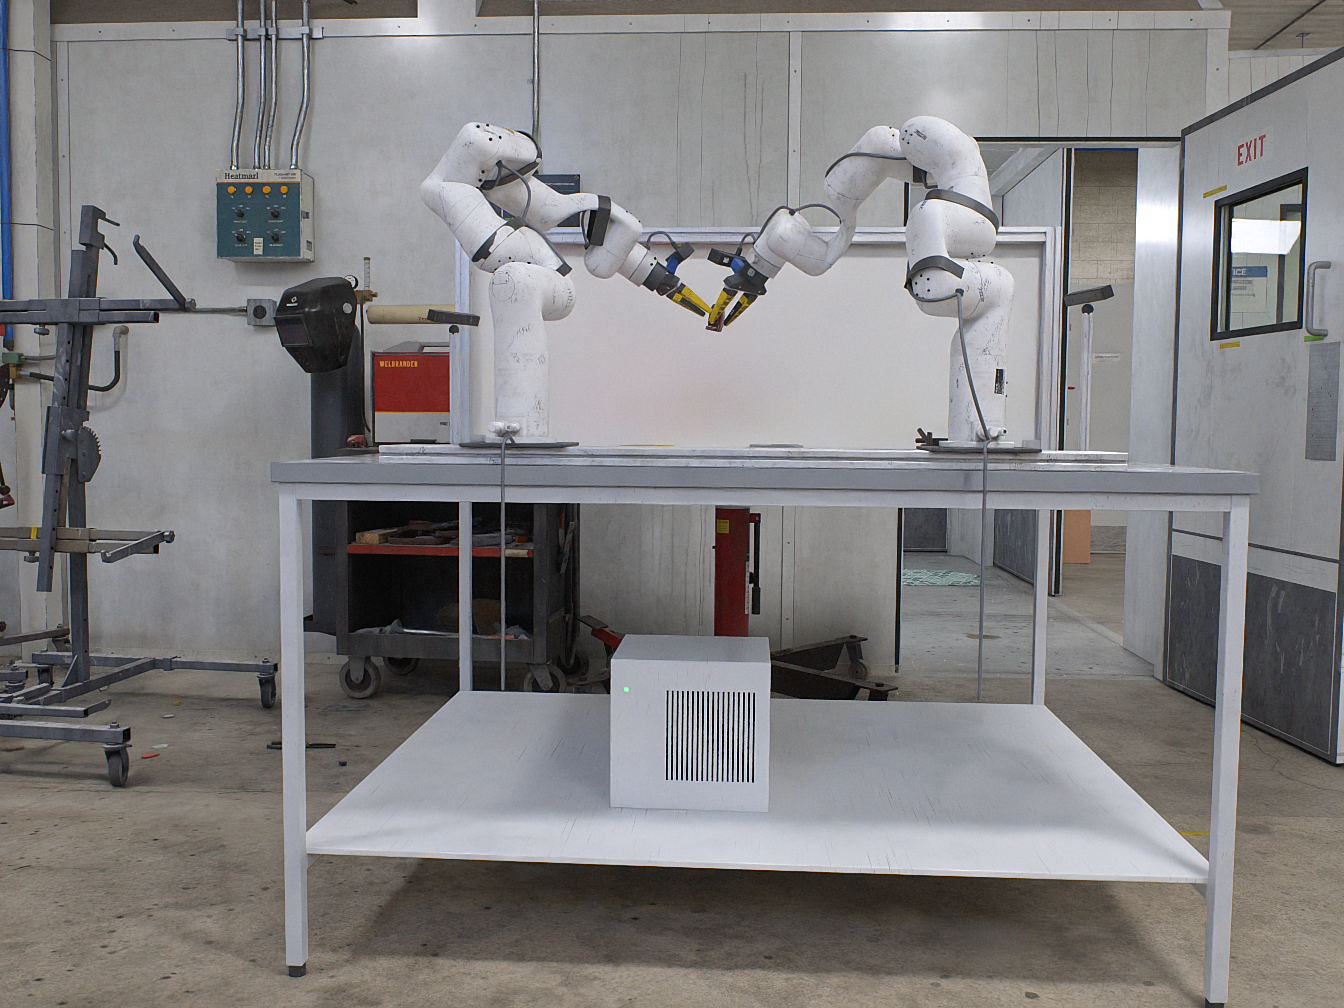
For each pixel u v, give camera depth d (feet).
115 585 15.521
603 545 15.110
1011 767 8.465
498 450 6.442
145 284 15.243
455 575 14.772
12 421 15.463
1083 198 41.814
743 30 14.565
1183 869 6.520
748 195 14.727
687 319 10.525
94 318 11.376
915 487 6.257
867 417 10.468
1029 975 6.813
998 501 6.264
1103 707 13.367
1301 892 8.047
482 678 14.624
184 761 10.937
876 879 8.253
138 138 15.129
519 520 14.607
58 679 14.306
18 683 12.286
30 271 14.784
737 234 10.347
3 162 14.582
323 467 6.476
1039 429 10.321
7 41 14.617
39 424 14.902
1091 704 13.509
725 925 7.475
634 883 8.147
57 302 11.440
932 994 6.579
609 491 6.406
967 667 15.536
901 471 6.257
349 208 15.027
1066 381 21.716
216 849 8.702
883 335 10.414
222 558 15.413
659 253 10.506
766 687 7.391
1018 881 8.230
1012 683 14.587
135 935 7.227
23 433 14.922
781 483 6.306
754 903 7.823
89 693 13.597
